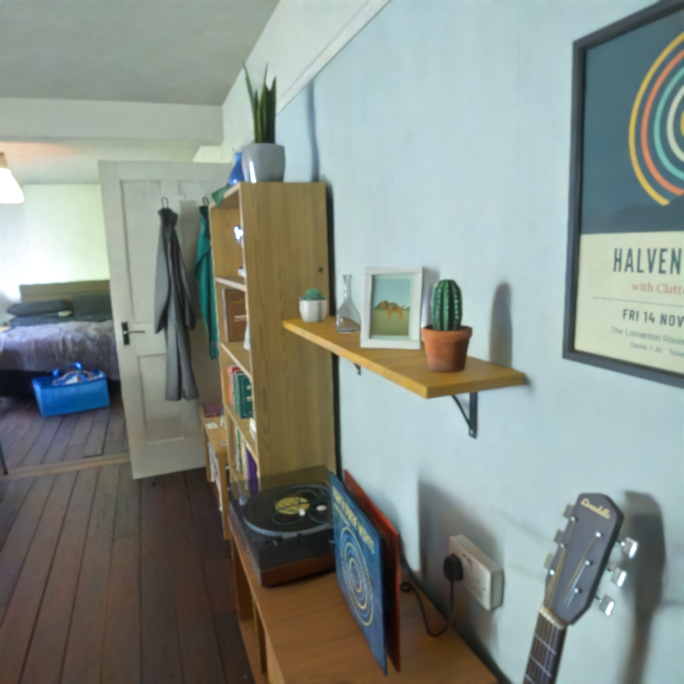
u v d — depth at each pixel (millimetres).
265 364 1674
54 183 6720
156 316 3151
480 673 1011
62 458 3768
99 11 2020
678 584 640
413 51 1119
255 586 1310
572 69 700
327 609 1218
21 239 7097
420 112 1119
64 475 3470
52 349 5224
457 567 1072
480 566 1011
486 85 902
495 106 886
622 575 627
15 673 1777
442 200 1075
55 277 7015
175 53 2517
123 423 4532
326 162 1699
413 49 1118
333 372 1840
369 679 1008
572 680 837
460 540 1101
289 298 1666
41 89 2934
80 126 3215
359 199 1477
